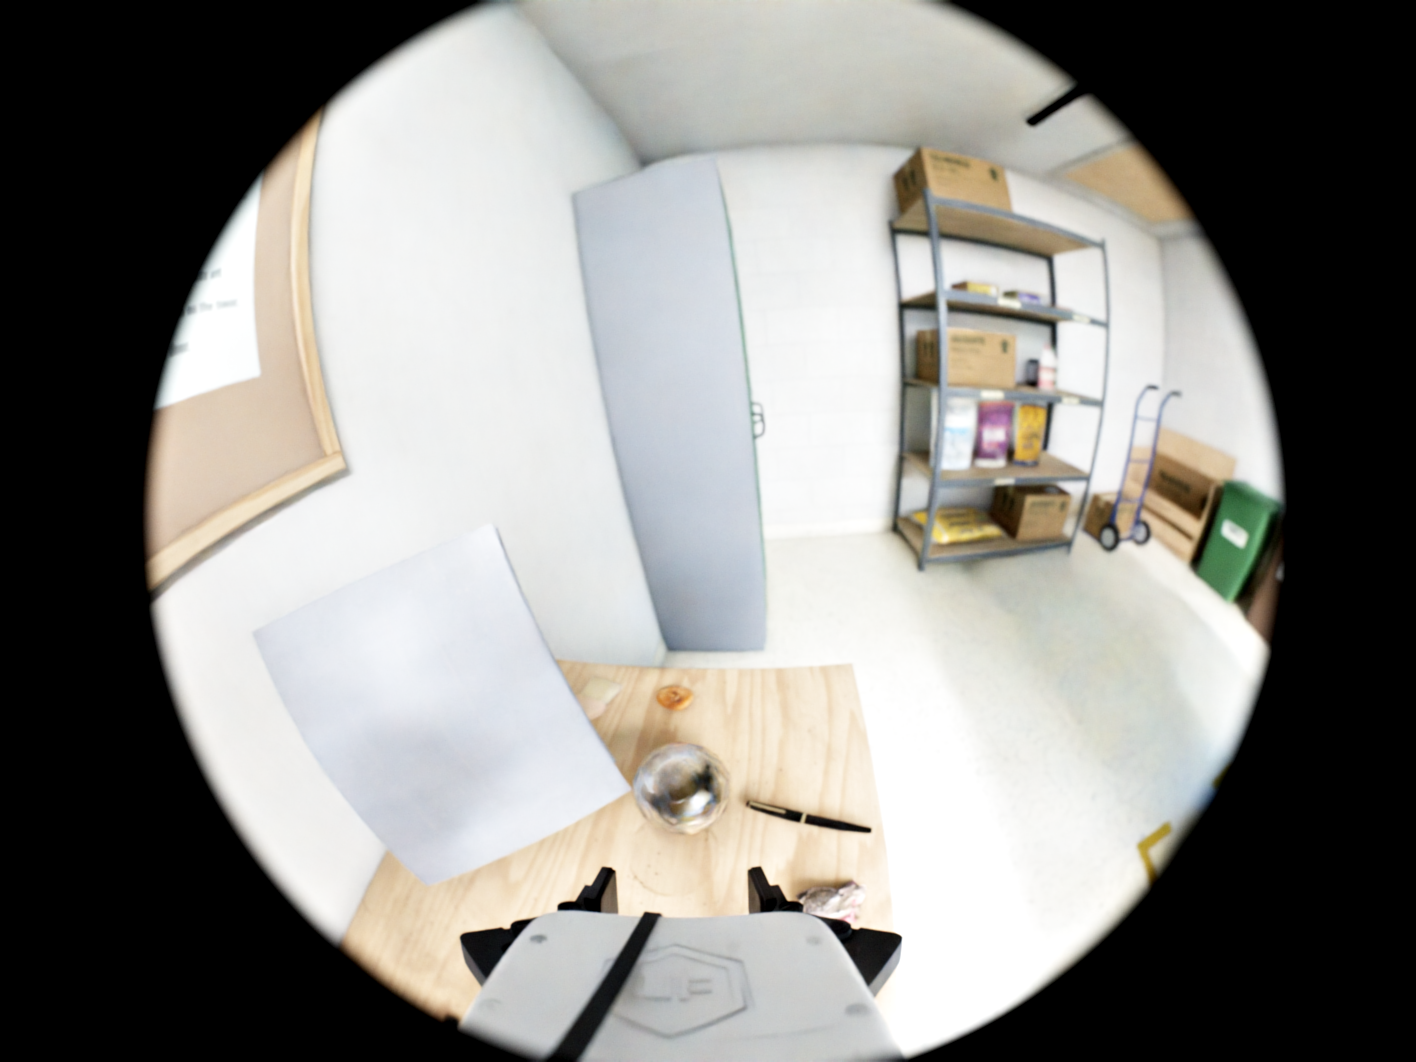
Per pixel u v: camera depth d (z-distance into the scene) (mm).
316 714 156
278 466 184
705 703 444
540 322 697
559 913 64
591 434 971
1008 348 1210
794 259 1545
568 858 250
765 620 1361
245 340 116
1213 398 753
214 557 110
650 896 217
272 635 142
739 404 1003
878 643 1366
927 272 1451
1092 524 1625
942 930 371
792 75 661
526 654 281
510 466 622
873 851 231
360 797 159
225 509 120
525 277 617
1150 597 1005
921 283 1489
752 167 1308
